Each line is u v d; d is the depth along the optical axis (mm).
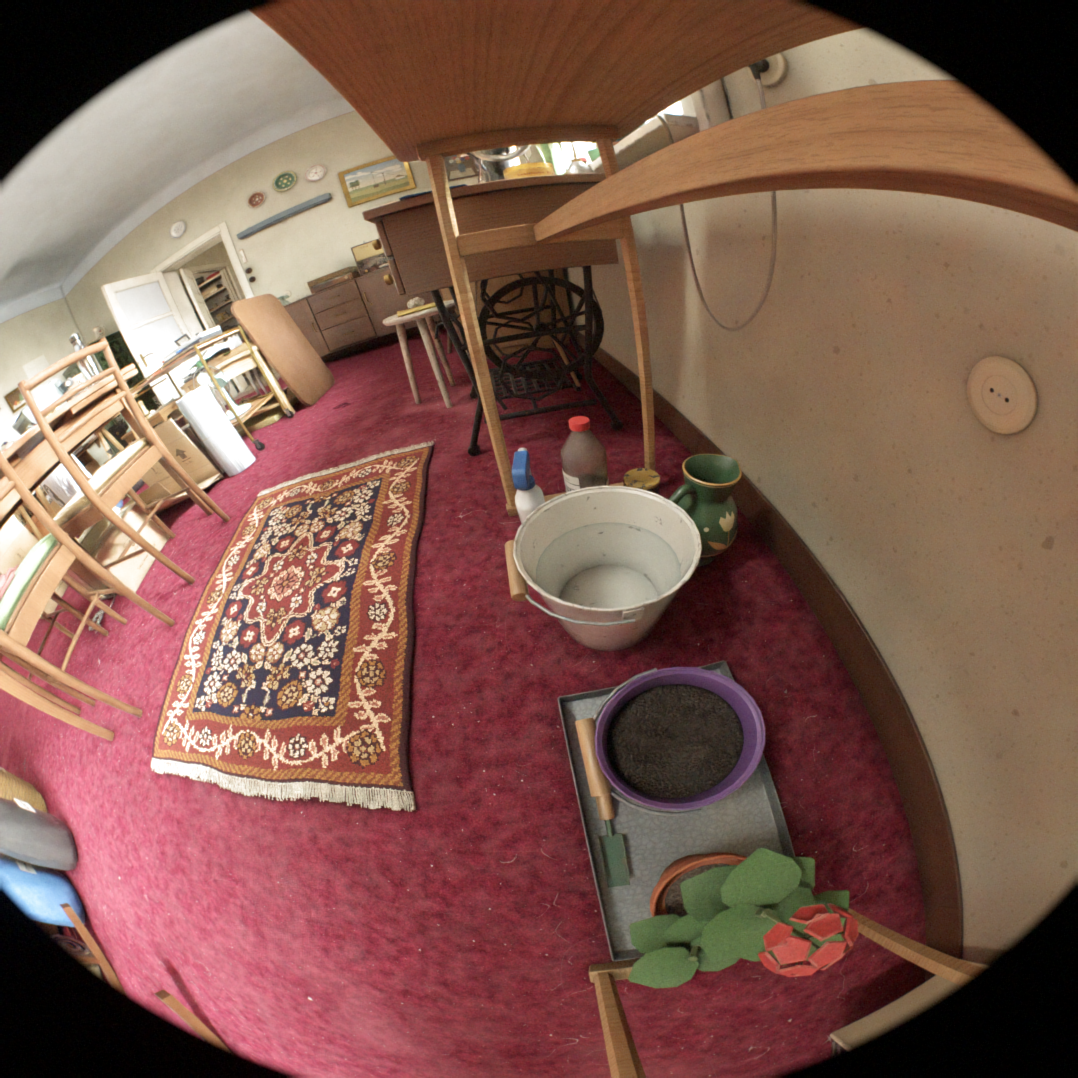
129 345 1620
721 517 543
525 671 563
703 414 802
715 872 151
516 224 478
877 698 364
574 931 237
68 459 434
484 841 361
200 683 585
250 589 789
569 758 419
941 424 227
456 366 1851
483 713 517
